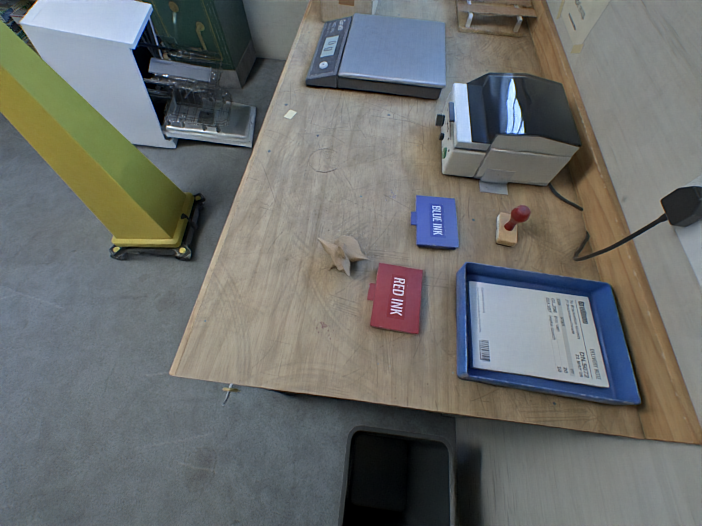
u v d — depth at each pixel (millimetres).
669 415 416
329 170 669
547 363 476
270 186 644
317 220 607
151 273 1505
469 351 492
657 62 520
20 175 1766
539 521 675
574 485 589
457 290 535
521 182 655
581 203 636
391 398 461
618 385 465
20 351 1320
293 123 735
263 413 1236
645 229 458
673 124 478
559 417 455
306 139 711
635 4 581
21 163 1808
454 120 615
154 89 1860
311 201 628
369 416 1241
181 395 1258
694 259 398
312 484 1132
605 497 519
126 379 1280
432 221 594
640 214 517
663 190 482
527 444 751
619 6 621
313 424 1222
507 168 625
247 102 2120
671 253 458
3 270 1491
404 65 771
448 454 836
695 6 466
